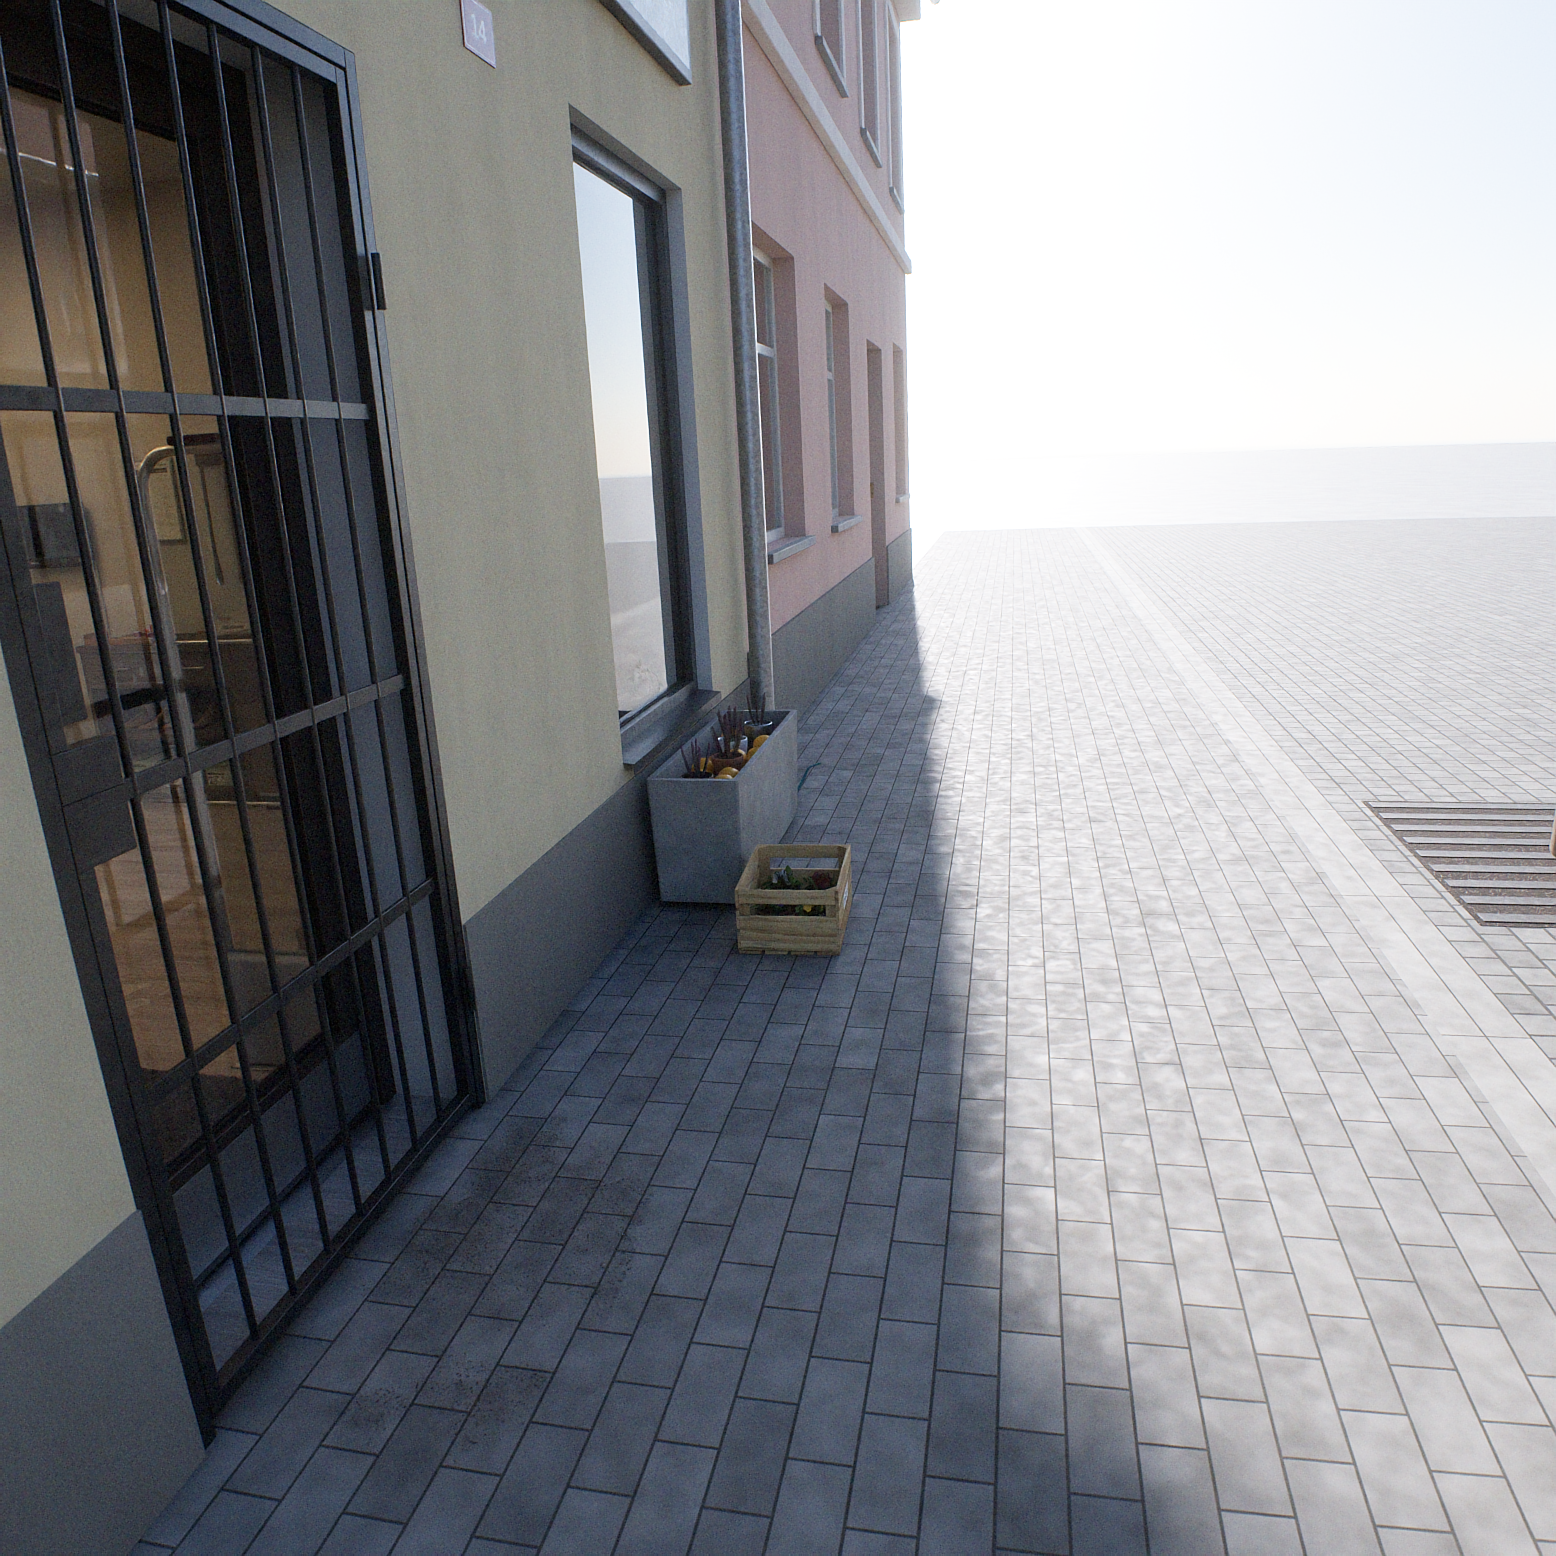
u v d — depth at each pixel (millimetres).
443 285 2344
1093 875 3768
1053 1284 1930
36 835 1368
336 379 1994
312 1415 1719
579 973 3127
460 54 2388
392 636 2233
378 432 2120
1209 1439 1601
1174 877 3714
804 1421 1675
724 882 3594
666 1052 2771
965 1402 1694
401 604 2211
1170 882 3674
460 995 2467
